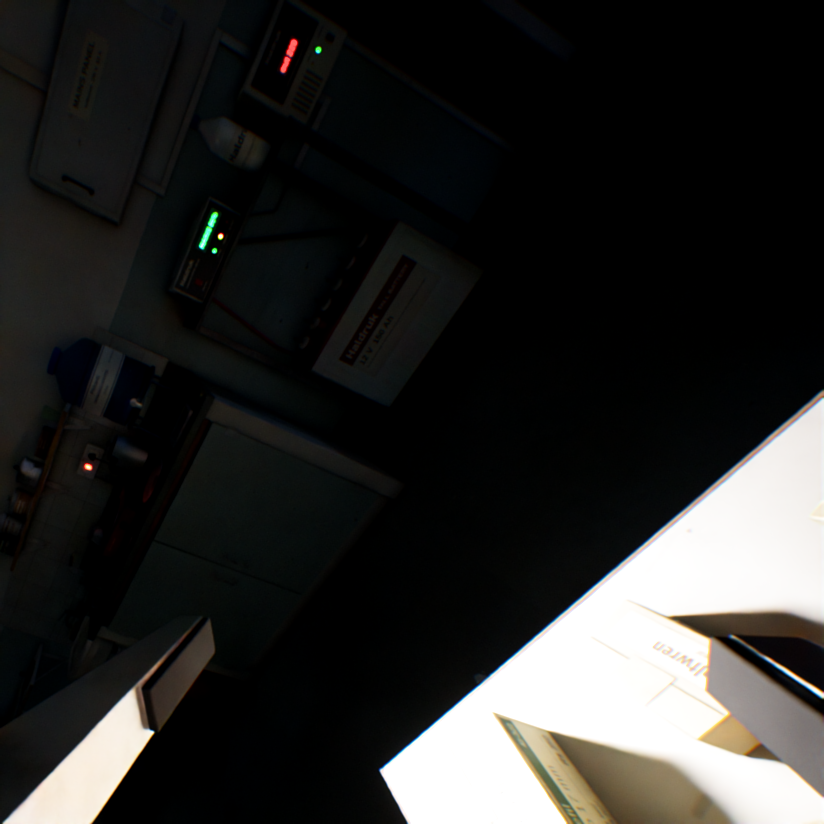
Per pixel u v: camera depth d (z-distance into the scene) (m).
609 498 1.013
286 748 1.744
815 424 0.282
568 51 1.333
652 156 1.183
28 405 1.997
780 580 0.274
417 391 1.611
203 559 1.761
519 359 1.354
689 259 1.024
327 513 1.654
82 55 1.356
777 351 0.839
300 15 1.311
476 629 1.198
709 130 1.075
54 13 1.388
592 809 0.304
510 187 1.593
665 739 0.297
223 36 1.401
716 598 0.297
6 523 2.119
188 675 0.092
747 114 1.013
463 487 1.387
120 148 1.465
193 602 1.868
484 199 1.614
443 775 0.366
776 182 0.924
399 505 1.616
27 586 2.495
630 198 1.201
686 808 0.278
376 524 1.695
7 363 1.908
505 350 1.412
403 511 1.588
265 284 1.753
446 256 1.479
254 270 1.730
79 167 1.490
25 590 2.509
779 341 0.841
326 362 1.645
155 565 1.776
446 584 1.328
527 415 1.268
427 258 1.480
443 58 1.433
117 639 2.001
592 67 1.349
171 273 1.737
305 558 1.755
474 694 0.422
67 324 1.830
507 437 1.303
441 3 1.372
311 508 1.644
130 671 0.083
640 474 0.973
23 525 2.137
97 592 1.933
